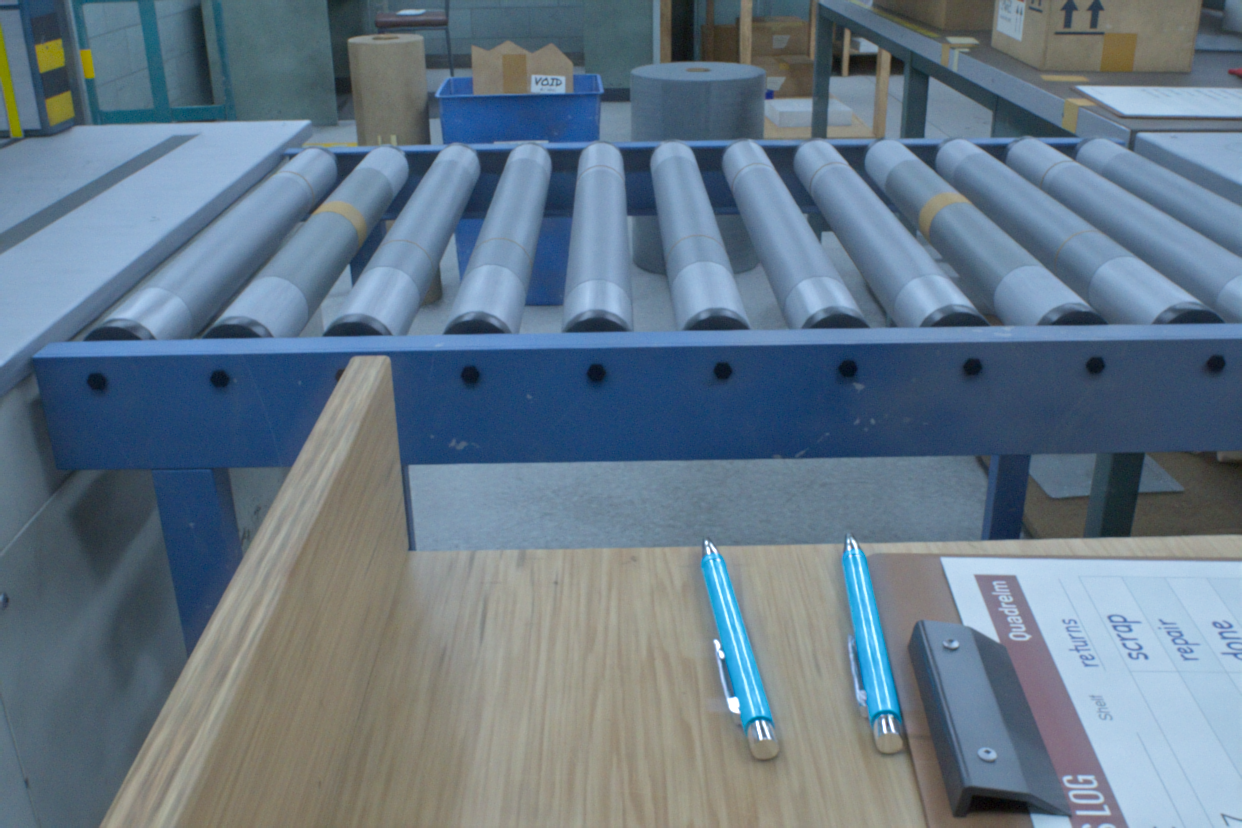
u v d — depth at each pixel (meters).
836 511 2.346
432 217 0.992
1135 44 1.698
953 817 0.358
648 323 3.377
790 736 0.399
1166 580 0.477
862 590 0.463
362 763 0.389
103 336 0.742
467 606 0.475
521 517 2.339
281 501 0.365
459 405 0.730
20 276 0.841
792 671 0.433
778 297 0.847
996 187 1.085
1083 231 0.915
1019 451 0.747
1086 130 1.420
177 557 0.770
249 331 0.742
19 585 0.714
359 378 0.458
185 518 0.759
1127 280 0.817
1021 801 0.364
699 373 0.723
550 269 3.479
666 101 3.569
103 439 0.736
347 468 0.400
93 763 0.810
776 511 2.349
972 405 0.734
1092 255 0.874
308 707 0.343
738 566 0.501
